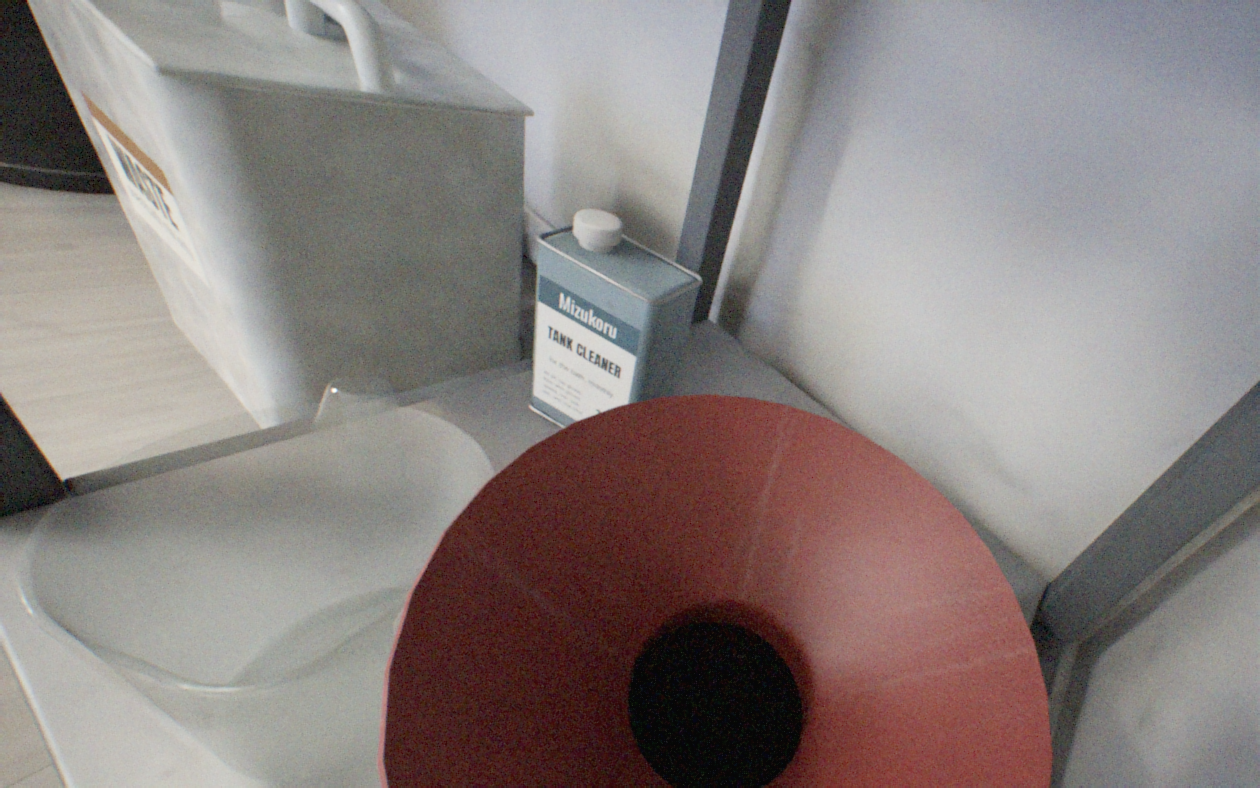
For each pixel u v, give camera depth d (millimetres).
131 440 525
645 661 258
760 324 728
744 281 719
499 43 847
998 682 120
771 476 157
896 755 117
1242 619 373
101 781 245
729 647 250
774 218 660
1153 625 482
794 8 561
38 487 310
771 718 259
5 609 277
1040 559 604
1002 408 572
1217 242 427
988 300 544
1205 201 423
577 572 121
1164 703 388
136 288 654
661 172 741
